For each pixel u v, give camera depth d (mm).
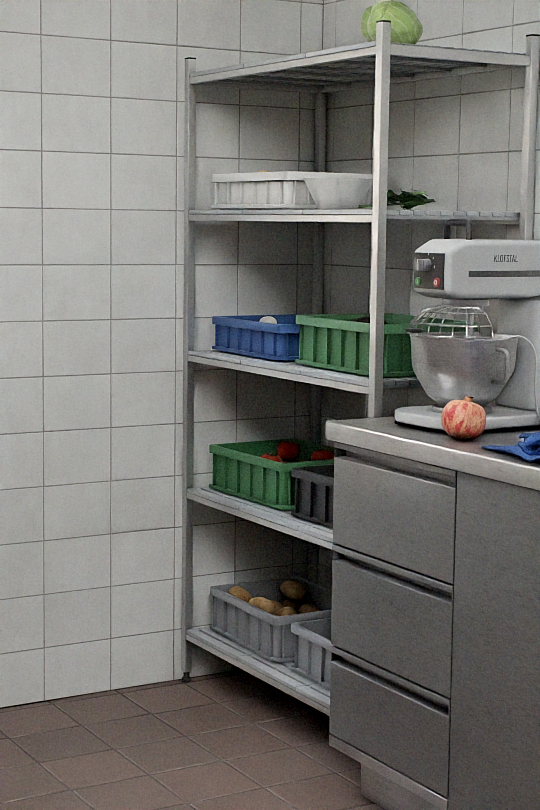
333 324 3735
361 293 4354
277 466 4016
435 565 3124
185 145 4256
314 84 4391
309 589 4452
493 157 3808
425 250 3282
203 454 4416
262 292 4457
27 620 4191
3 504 4117
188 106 4231
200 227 4330
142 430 4307
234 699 4283
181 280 4317
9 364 4082
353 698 3422
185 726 4047
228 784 3633
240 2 4319
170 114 4244
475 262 3243
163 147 4244
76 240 4141
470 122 3882
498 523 2938
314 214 3704
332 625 3484
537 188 3669
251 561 4539
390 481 3251
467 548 3028
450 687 3104
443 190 3994
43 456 4164
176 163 4271
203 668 4495
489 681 2987
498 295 3288
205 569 4461
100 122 4140
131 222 4219
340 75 4090
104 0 4107
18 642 4184
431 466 3120
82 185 4133
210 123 4310
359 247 4352
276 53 4396
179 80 4246
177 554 4408
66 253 4131
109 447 4260
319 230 4492
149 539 4356
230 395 4440
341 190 3749
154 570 4376
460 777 3086
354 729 3424
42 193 4079
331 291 4492
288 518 3944
